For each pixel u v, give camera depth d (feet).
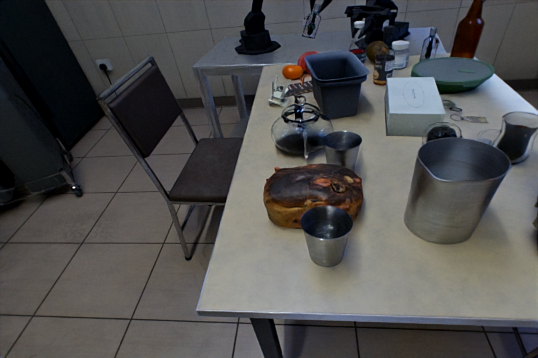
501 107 2.922
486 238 1.844
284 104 3.358
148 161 7.109
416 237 1.898
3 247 5.499
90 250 5.246
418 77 3.057
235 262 1.888
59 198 6.399
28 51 6.667
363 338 3.759
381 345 3.680
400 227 1.967
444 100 3.096
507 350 3.514
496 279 1.645
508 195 2.083
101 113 9.283
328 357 3.638
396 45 3.642
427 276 1.696
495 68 7.549
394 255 1.816
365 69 2.802
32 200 6.438
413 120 2.598
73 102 7.884
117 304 4.428
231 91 8.499
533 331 3.636
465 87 3.081
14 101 5.104
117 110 3.203
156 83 3.885
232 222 2.141
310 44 5.319
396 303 1.600
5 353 4.051
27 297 4.665
